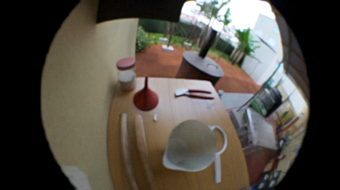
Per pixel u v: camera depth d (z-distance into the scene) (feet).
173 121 1.064
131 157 0.647
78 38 0.166
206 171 0.707
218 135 1.081
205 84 1.801
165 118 1.062
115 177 0.421
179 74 3.183
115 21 0.574
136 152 0.702
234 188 0.477
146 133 0.873
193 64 2.455
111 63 0.881
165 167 0.678
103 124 0.668
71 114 0.215
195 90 1.499
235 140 1.076
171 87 1.444
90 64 0.413
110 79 0.922
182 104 1.278
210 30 2.171
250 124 1.393
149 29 16.458
